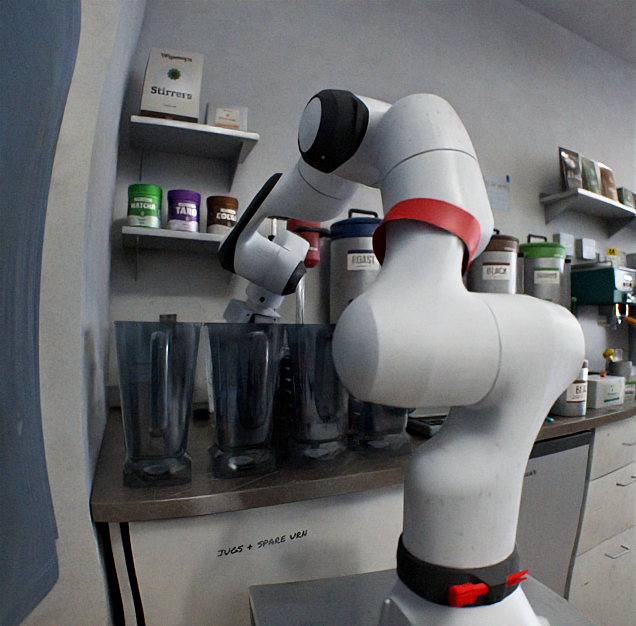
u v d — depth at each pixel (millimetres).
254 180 1416
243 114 1224
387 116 485
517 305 394
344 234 1343
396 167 448
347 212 1557
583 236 2112
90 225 613
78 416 531
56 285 523
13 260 341
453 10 1807
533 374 376
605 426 1167
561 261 1680
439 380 354
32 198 379
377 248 473
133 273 1260
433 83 1732
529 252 1692
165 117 1140
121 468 691
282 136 1459
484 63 1864
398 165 447
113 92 739
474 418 412
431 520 374
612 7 2060
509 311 384
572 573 1135
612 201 1893
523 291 1590
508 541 372
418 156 434
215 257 1360
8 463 318
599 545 1191
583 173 1937
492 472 364
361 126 512
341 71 1556
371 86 1608
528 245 1694
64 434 523
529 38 2030
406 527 404
